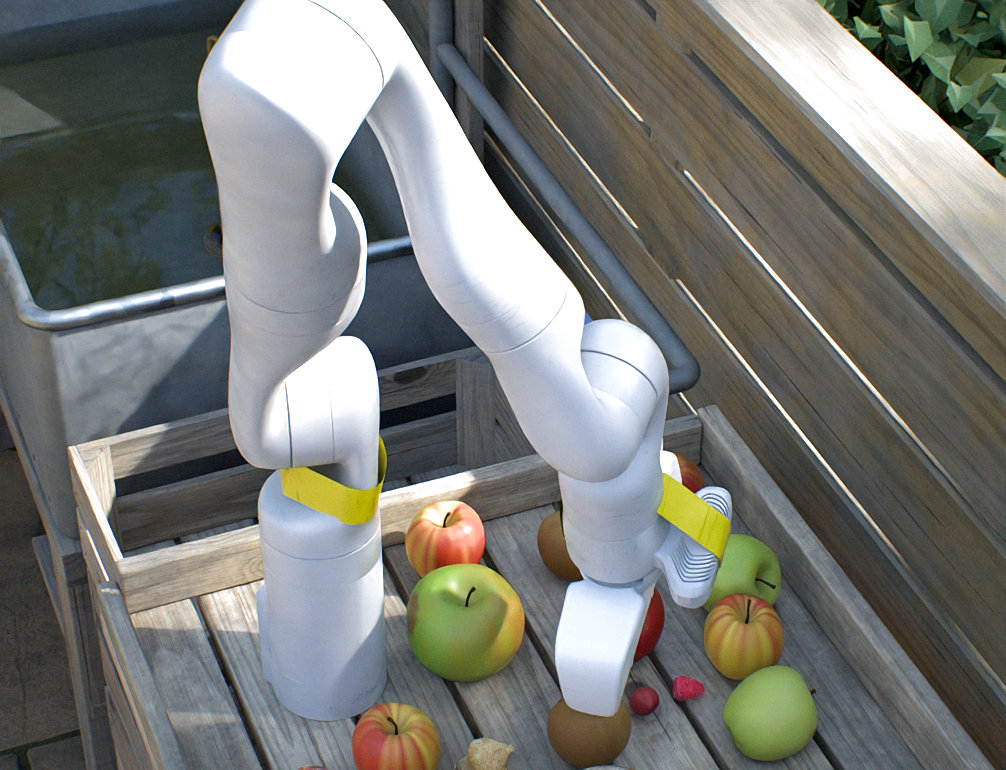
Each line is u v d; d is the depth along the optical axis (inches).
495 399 94.22
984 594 68.84
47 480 94.57
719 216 81.65
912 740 68.35
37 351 89.15
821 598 72.32
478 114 99.41
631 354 55.81
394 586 74.63
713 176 80.83
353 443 63.10
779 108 73.35
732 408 84.15
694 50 79.89
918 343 69.10
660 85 83.50
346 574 66.18
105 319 88.51
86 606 98.27
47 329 88.01
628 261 90.81
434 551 72.97
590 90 90.44
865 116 71.20
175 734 67.68
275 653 69.06
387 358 95.43
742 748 67.64
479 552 73.67
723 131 79.12
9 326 94.85
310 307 55.31
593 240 85.90
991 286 63.78
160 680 71.04
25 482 129.95
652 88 84.28
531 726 69.54
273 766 68.21
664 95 83.36
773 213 76.79
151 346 90.40
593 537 59.66
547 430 55.13
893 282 69.81
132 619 73.24
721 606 70.22
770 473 82.19
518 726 69.53
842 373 74.64
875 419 73.12
